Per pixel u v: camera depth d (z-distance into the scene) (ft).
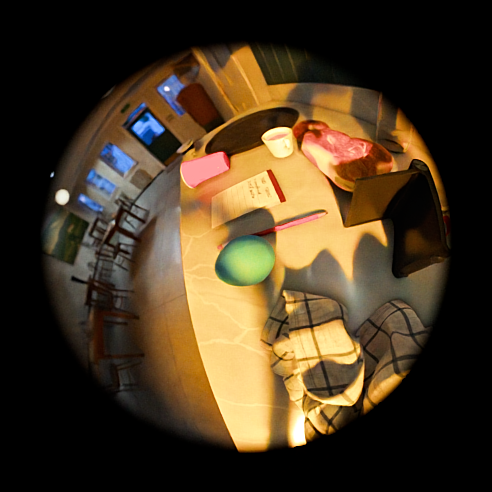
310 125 0.791
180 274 5.193
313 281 0.505
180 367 3.570
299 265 0.555
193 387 3.069
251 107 2.812
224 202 0.864
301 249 0.577
